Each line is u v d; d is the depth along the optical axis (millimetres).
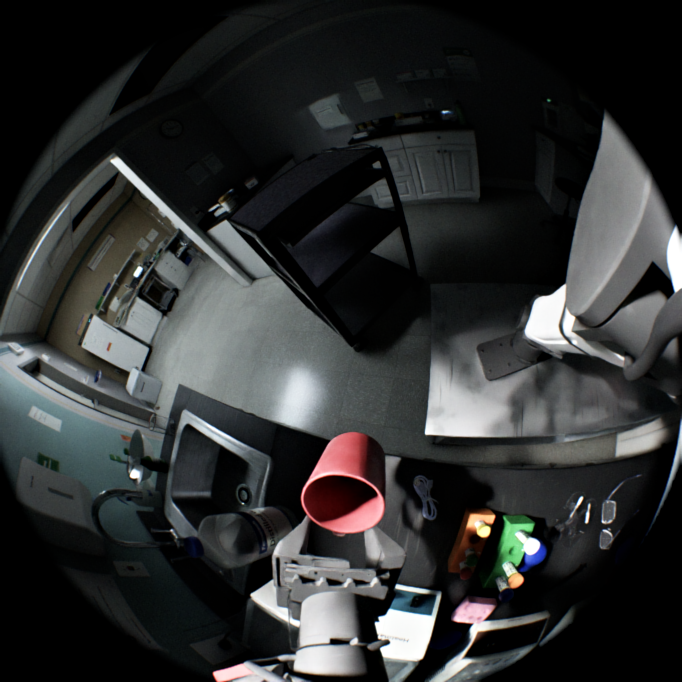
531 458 803
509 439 817
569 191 705
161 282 3360
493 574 153
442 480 315
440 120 1133
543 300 177
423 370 1298
